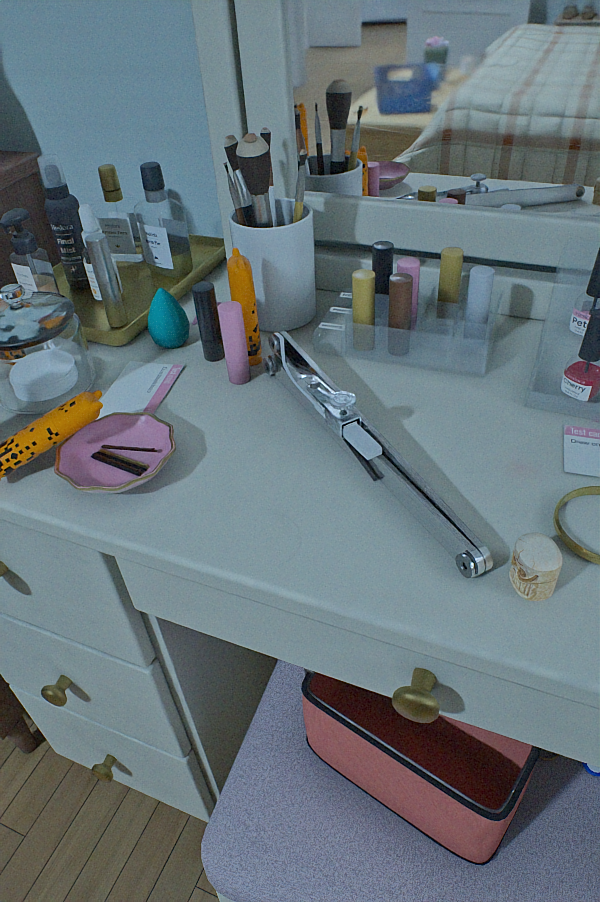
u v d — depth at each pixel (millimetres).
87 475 486
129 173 810
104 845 992
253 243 578
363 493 463
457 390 549
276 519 449
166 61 701
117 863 972
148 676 615
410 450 495
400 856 560
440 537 419
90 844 994
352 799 599
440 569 408
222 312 529
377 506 453
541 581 372
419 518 437
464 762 614
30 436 480
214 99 607
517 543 382
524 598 387
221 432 526
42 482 493
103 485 476
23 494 484
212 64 587
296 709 670
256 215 568
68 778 1074
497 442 496
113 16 692
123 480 482
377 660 436
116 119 769
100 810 1032
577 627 370
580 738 402
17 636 689
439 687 428
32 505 475
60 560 530
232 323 535
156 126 755
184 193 798
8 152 834
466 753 620
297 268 599
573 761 611
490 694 410
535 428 505
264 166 532
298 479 478
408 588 398
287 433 519
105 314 682
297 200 571
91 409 482
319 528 440
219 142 633
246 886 559
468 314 571
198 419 541
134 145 782
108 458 499
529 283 606
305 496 464
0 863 980
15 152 832
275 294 608
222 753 799
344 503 457
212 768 778
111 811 1030
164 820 1016
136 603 525
